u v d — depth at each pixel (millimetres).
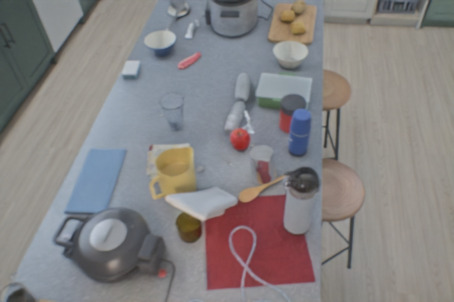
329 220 1599
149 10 3960
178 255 1232
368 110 2917
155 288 1167
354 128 2806
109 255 1113
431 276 2096
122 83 1785
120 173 1451
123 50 3537
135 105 1686
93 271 1105
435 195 2419
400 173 2537
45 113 3046
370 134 2763
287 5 2117
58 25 3379
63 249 1208
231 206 1338
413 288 2059
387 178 2516
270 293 1143
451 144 2674
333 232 2287
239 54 1887
